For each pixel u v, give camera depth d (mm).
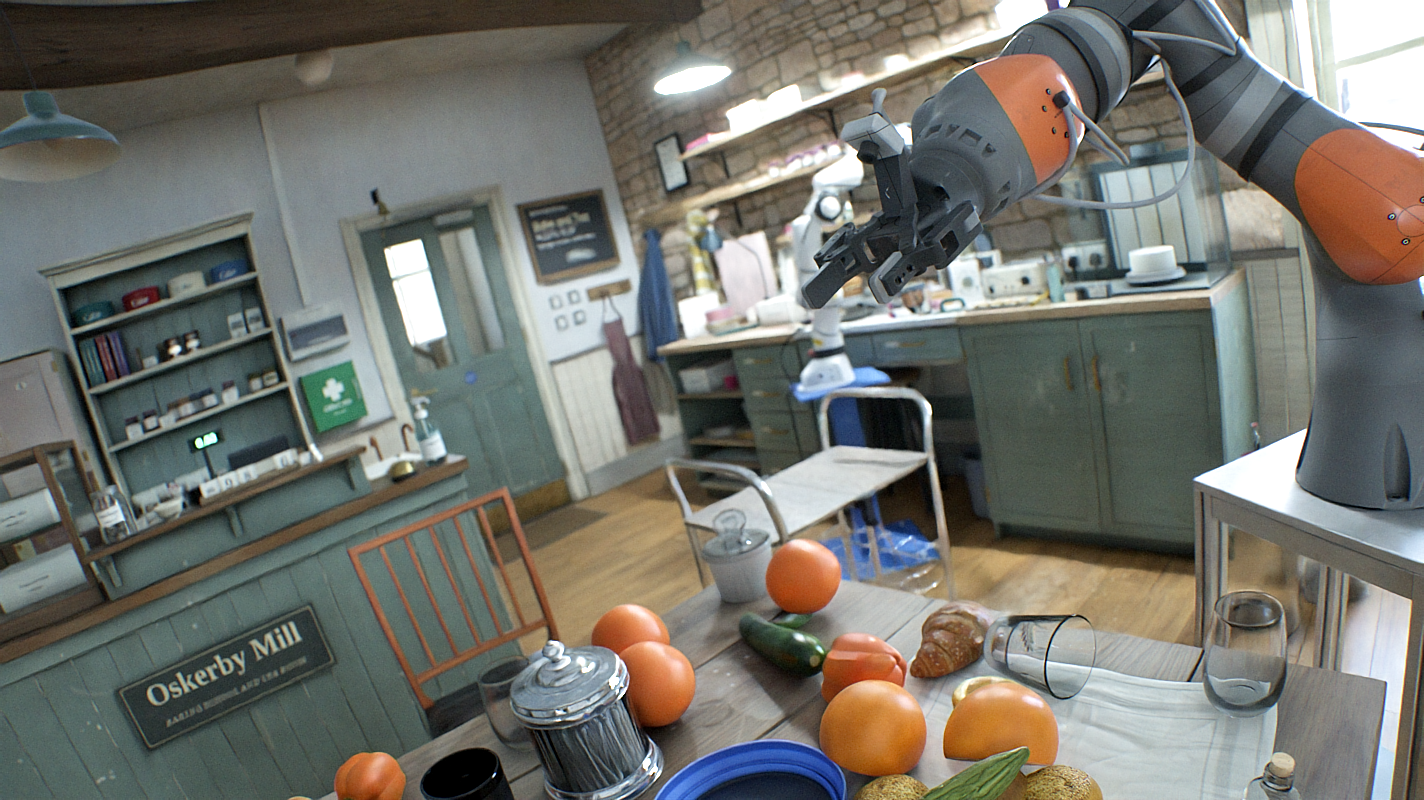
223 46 2346
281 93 3496
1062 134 599
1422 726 647
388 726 2043
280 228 3650
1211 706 568
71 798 1471
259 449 1975
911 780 578
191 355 3136
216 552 1738
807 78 3503
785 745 678
